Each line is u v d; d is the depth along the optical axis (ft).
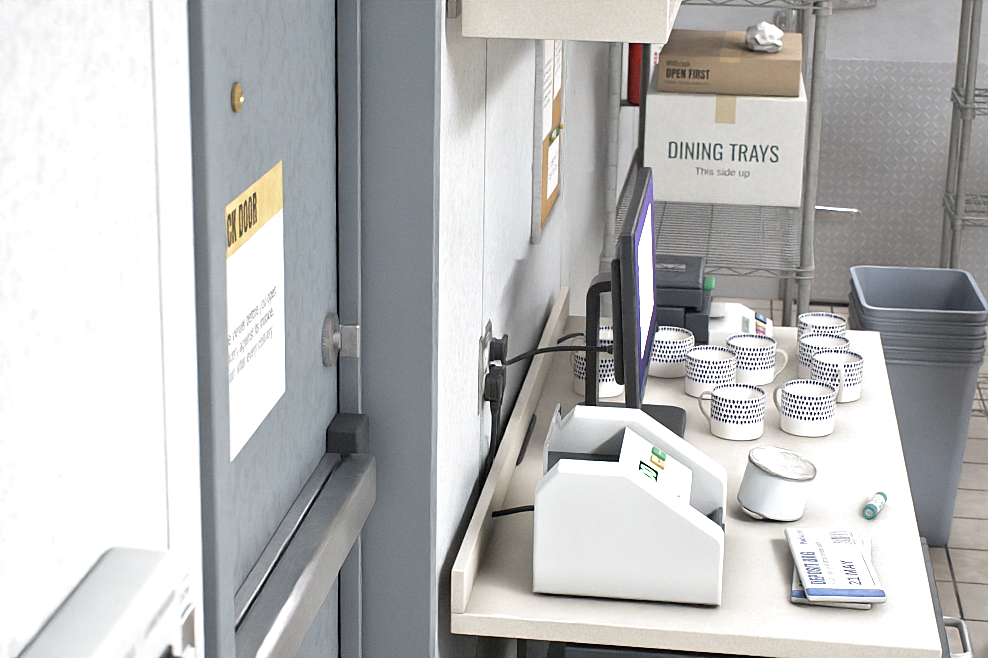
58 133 3.493
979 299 15.318
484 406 9.733
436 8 7.342
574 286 14.727
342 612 8.030
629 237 9.611
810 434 10.664
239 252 6.132
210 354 4.464
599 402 11.062
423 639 8.067
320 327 7.395
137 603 3.632
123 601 3.629
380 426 7.830
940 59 21.466
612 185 13.696
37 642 3.459
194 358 4.449
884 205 21.986
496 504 9.393
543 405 11.117
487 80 9.122
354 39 7.359
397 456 7.856
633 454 8.817
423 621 8.044
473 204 8.935
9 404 3.328
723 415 10.580
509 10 7.742
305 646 7.441
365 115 7.483
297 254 6.944
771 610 8.509
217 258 4.449
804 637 8.255
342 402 7.773
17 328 3.345
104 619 3.554
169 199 4.189
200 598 4.614
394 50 7.397
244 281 6.213
